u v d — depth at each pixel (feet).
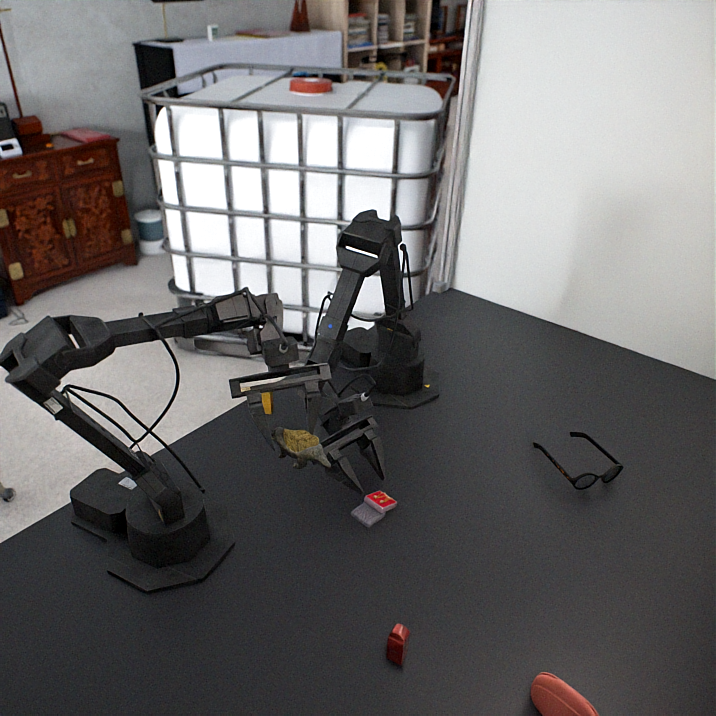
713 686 2.894
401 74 10.592
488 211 5.768
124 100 12.938
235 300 2.956
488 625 3.134
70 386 2.959
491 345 5.430
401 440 4.327
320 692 2.828
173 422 8.769
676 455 4.260
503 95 5.247
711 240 4.677
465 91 5.343
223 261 9.386
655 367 5.192
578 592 3.311
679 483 4.029
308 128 8.204
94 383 9.519
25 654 2.949
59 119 12.073
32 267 11.492
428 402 4.707
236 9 14.207
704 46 4.232
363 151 8.155
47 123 11.929
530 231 5.581
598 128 4.871
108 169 11.928
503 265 5.893
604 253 5.233
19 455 8.123
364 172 8.182
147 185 14.050
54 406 2.707
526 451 4.260
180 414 8.925
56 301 11.721
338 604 3.216
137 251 13.775
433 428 4.446
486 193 5.708
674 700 2.835
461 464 4.134
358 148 8.153
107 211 12.246
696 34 4.234
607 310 5.415
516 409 4.659
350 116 7.868
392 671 2.920
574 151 5.058
